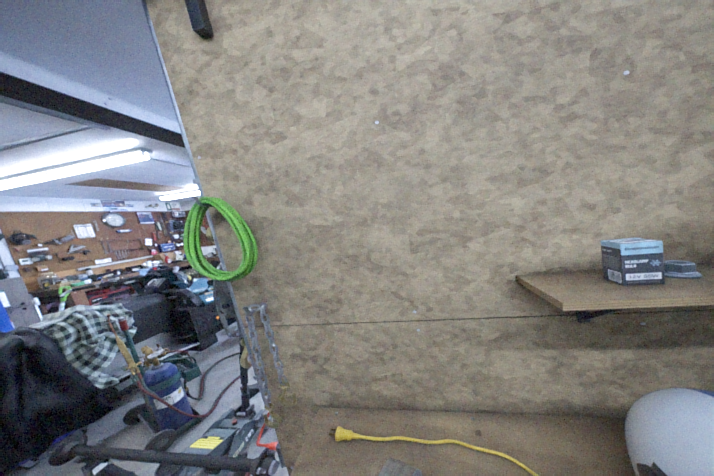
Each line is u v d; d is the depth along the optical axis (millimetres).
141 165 2787
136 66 1222
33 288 3449
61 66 1161
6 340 1381
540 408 578
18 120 1570
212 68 576
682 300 347
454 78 492
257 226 626
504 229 524
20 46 1024
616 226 487
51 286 3282
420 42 492
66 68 1178
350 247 592
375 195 560
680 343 502
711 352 495
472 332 575
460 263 553
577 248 506
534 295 536
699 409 337
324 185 577
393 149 536
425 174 533
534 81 469
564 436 516
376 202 562
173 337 2108
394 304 597
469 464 484
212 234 660
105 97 1390
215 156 613
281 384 632
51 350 1461
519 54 466
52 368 1433
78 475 1323
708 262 470
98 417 1499
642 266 398
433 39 487
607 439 499
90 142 2024
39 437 1317
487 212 524
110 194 4116
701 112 434
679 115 440
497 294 550
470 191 523
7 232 3318
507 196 512
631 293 378
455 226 541
